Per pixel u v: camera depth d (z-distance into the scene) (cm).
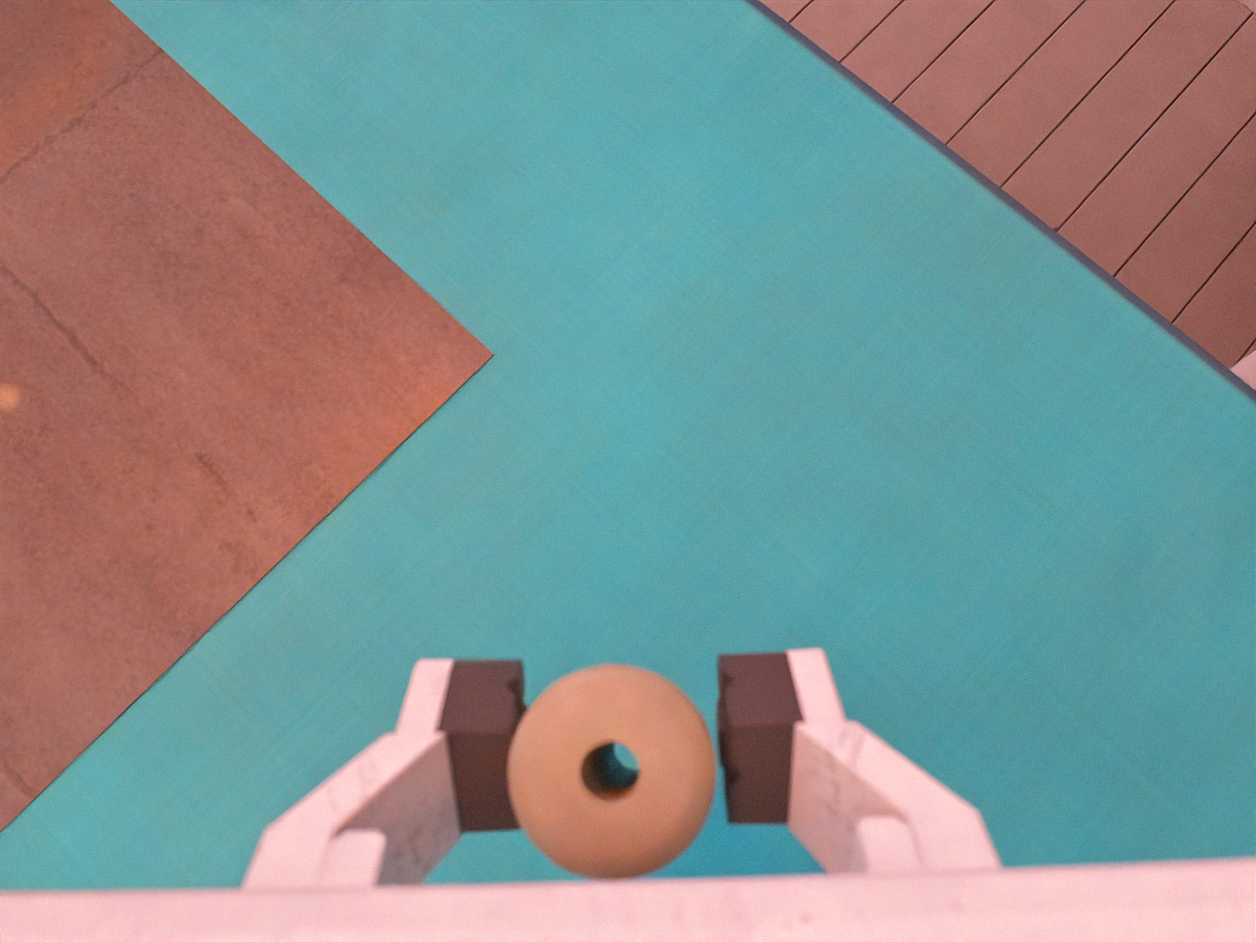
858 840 10.4
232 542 26.3
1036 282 28.1
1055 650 25.5
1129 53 129.0
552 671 25.5
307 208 28.7
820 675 13.0
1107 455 26.8
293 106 29.7
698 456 26.9
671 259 28.3
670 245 28.4
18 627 25.7
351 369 27.5
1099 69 128.4
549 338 27.7
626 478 26.7
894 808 10.8
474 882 24.2
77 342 27.7
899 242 28.4
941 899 8.8
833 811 11.9
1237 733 25.0
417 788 11.9
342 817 10.8
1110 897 8.7
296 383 27.4
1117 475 26.7
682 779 11.4
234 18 30.5
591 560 26.2
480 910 8.8
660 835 11.3
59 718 25.1
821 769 11.9
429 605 25.9
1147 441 26.9
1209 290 120.6
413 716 12.5
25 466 26.8
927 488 26.6
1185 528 26.3
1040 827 24.4
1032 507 26.5
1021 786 24.7
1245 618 25.7
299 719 25.2
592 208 28.7
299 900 9.0
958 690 25.3
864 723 25.1
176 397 27.3
